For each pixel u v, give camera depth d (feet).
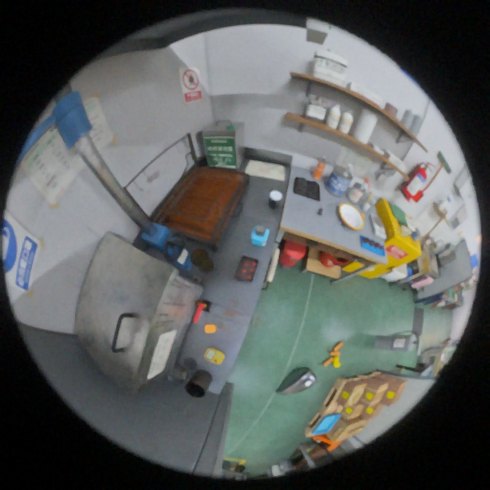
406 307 3.233
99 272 0.954
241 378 3.011
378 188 2.534
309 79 0.939
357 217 2.433
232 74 1.415
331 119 1.548
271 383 2.867
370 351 2.797
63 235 0.668
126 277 0.950
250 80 1.522
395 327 2.950
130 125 1.013
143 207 2.003
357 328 3.446
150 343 0.799
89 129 0.251
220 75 1.455
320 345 3.387
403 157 1.278
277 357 3.341
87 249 1.085
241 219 2.493
